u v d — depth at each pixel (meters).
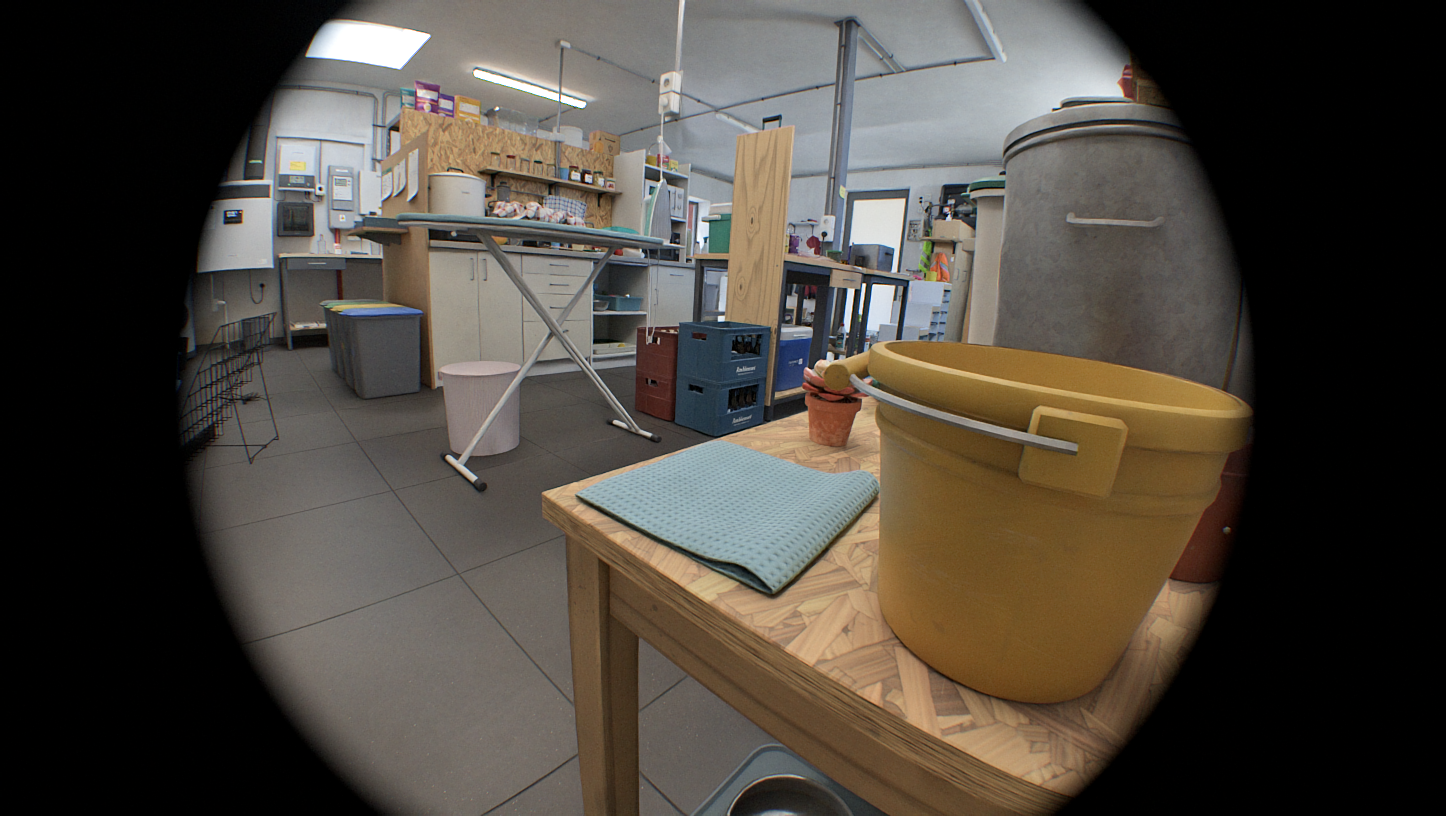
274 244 3.842
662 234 2.065
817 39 3.223
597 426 2.313
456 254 2.740
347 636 0.846
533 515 1.418
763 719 0.262
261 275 3.812
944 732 0.170
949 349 0.284
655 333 2.437
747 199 2.441
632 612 0.336
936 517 0.188
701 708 0.791
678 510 0.333
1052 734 0.165
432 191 2.647
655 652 0.917
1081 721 0.169
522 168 3.475
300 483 1.449
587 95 4.594
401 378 2.599
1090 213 0.398
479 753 0.657
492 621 0.956
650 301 3.967
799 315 3.669
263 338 3.599
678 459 0.424
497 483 1.613
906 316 5.154
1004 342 0.516
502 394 1.835
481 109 4.994
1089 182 0.394
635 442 2.121
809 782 0.607
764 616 0.238
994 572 0.172
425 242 2.578
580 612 0.367
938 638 0.197
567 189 3.797
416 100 2.948
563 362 3.527
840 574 0.279
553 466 1.795
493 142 3.264
